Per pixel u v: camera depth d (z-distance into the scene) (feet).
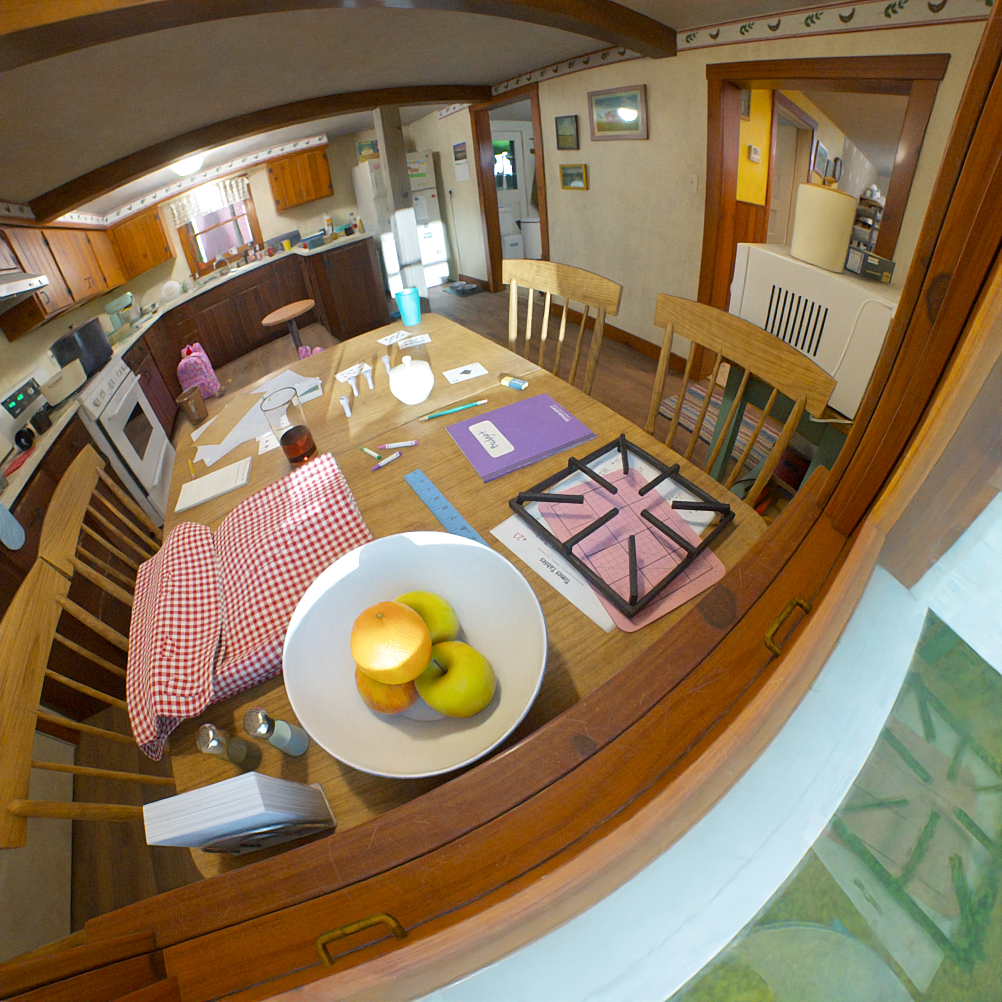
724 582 1.129
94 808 0.796
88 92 1.666
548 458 2.157
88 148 2.670
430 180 10.726
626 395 7.070
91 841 1.839
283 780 0.890
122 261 7.231
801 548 1.168
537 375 2.818
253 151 7.643
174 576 1.548
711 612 1.064
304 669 1.146
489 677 1.150
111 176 3.673
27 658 0.925
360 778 1.072
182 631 1.356
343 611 1.379
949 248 0.470
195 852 0.760
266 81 3.527
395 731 1.137
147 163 3.997
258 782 0.722
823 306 1.780
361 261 8.986
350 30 2.776
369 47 3.447
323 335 11.252
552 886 0.471
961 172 0.351
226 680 1.197
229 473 2.335
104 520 2.121
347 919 0.514
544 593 1.580
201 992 0.308
